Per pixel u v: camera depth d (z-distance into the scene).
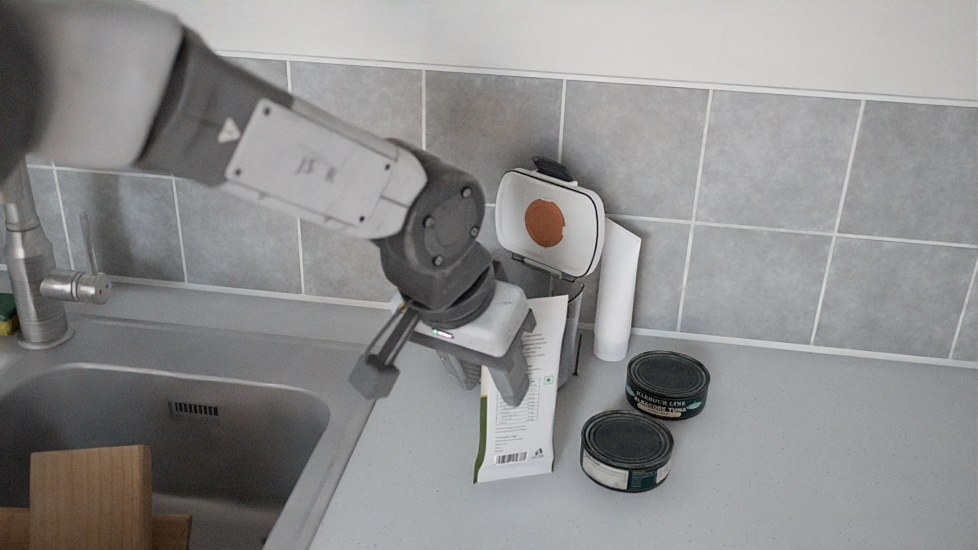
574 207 0.936
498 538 0.780
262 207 1.100
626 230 0.978
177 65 0.411
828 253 1.019
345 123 0.502
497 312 0.664
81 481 0.780
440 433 0.908
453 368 0.756
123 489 0.787
